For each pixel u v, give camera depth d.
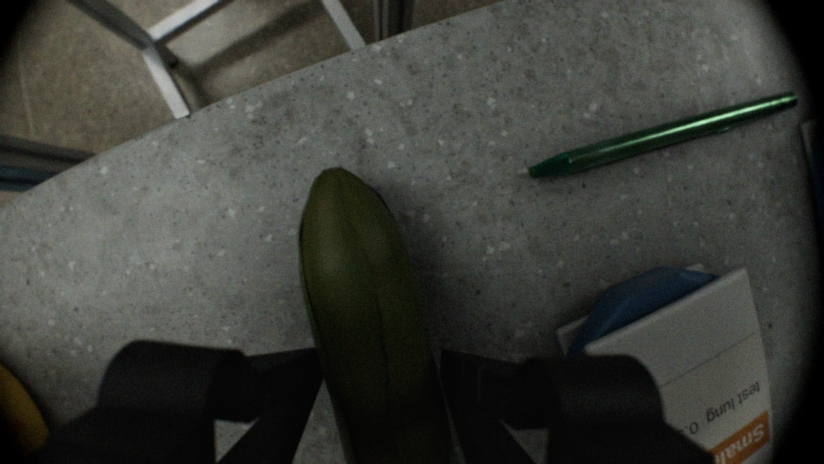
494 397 0.085
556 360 0.066
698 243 0.143
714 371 0.118
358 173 0.136
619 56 0.138
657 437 0.054
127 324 0.136
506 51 0.136
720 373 0.118
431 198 0.138
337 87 0.135
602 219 0.141
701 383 0.118
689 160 0.141
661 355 0.117
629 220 0.141
